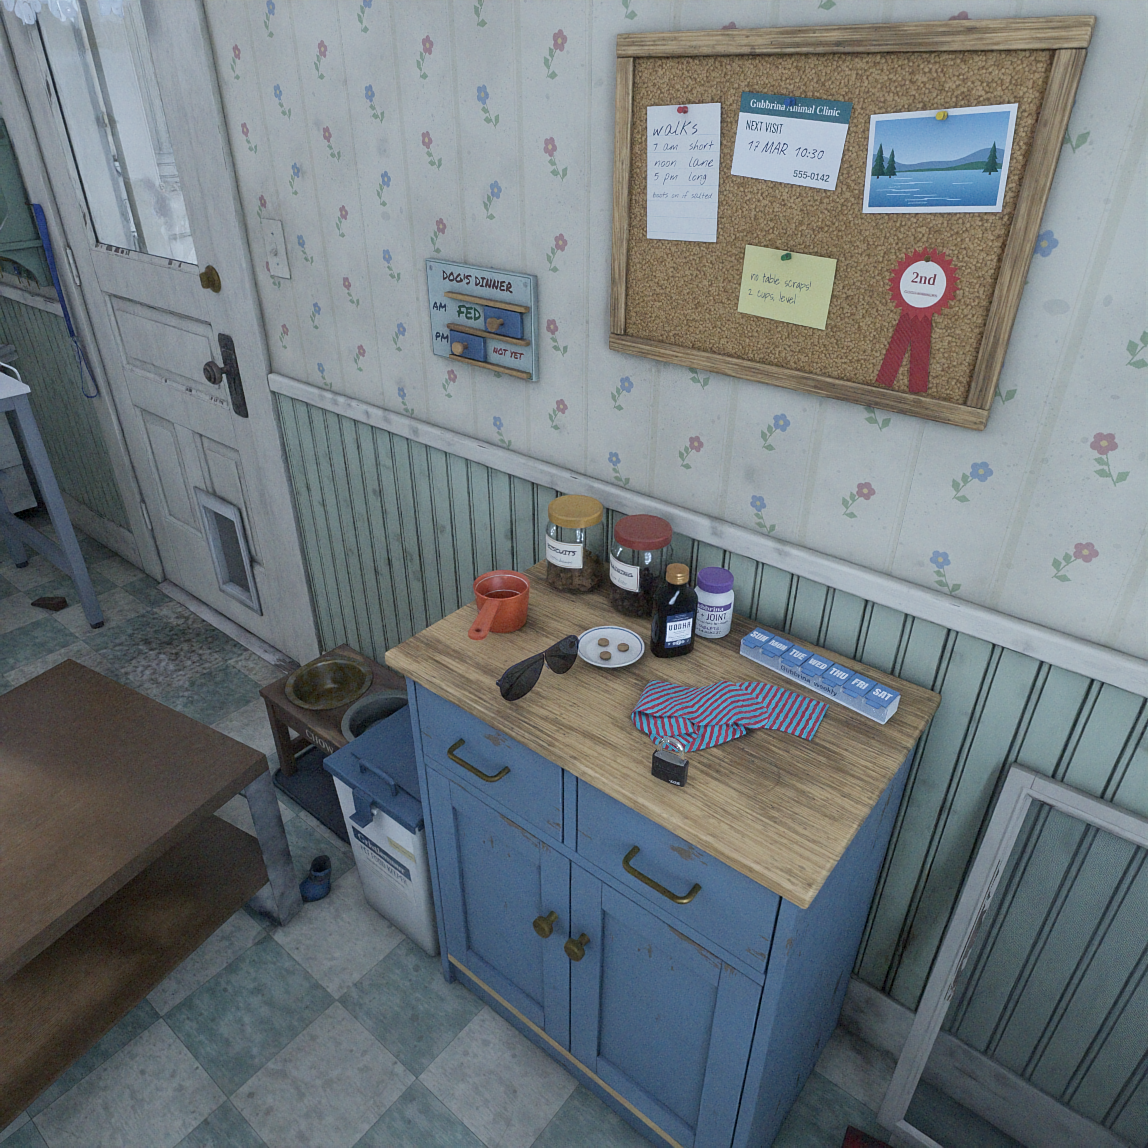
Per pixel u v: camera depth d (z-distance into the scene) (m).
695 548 1.315
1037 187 0.835
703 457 1.245
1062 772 1.075
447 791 1.297
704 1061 1.148
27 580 2.911
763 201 1.025
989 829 1.140
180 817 1.396
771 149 0.993
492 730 1.137
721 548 1.282
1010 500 0.988
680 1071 1.200
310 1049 1.499
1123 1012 1.157
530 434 1.461
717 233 1.080
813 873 0.867
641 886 1.059
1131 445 0.886
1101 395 0.886
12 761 1.510
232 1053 1.492
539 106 1.184
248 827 1.946
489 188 1.300
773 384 1.107
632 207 1.144
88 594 2.595
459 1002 1.576
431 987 1.602
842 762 1.010
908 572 1.108
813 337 1.054
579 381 1.341
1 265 2.670
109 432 2.645
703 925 1.008
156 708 1.639
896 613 1.136
